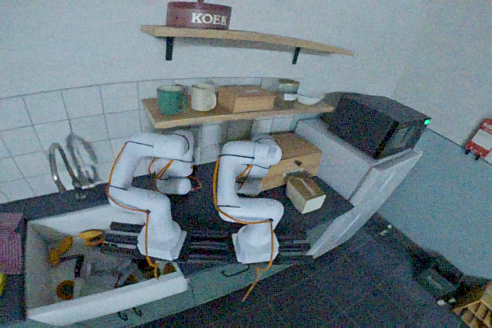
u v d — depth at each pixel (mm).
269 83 1073
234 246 775
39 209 761
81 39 565
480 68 1122
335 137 1208
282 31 907
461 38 1147
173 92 667
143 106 813
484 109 1185
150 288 661
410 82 1587
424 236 1758
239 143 674
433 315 1291
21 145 655
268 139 728
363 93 1534
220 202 606
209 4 513
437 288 1419
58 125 699
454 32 1168
